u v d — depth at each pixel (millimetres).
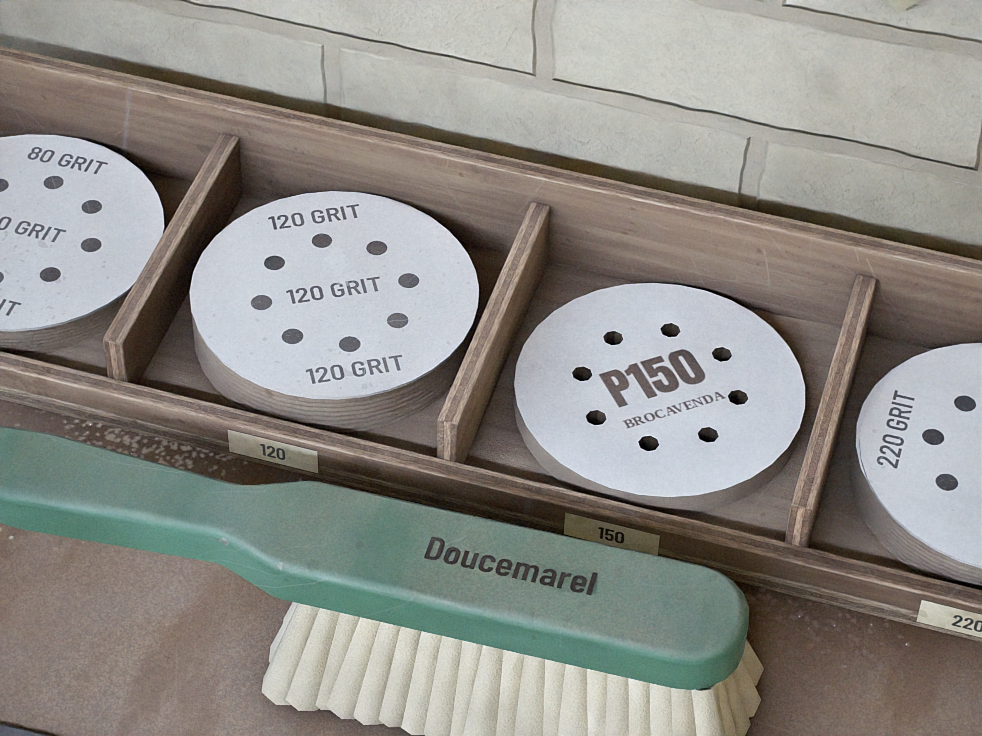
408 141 1091
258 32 1142
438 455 1014
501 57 1109
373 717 939
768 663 972
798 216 1124
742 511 1014
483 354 1023
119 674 962
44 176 1116
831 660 974
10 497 928
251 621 981
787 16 1045
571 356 1057
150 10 1153
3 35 1194
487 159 1084
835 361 1025
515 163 1083
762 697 961
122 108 1124
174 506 923
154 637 975
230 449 1037
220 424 1027
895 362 1075
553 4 1079
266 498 927
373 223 1090
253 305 1054
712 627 889
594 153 1134
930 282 1053
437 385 1048
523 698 918
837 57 1053
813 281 1072
